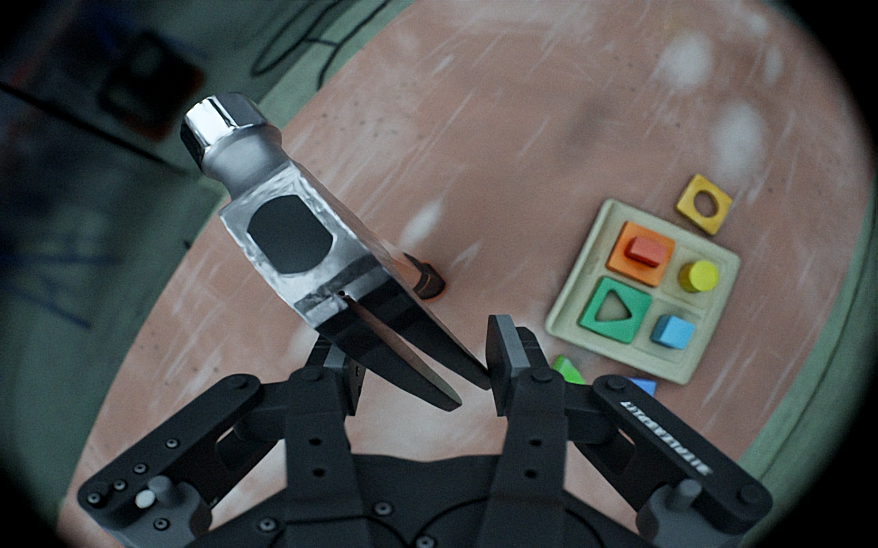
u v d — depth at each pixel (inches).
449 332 4.75
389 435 16.18
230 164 4.37
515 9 17.69
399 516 2.31
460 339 16.30
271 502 2.38
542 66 17.15
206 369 17.51
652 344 14.67
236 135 4.33
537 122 16.88
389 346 4.31
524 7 17.65
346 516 2.01
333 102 18.18
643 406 3.27
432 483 2.63
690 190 15.30
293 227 3.91
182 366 17.69
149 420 17.66
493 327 5.12
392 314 4.13
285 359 17.08
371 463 2.89
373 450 16.18
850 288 41.44
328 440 2.82
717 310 14.28
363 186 17.49
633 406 3.29
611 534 1.98
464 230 16.76
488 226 16.66
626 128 16.36
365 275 3.96
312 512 2.02
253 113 4.56
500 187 16.77
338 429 2.95
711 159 15.67
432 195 17.08
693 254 14.81
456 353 4.63
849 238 14.06
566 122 16.73
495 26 17.69
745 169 15.38
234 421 3.36
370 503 2.43
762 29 15.80
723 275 14.38
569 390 3.91
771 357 14.25
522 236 16.45
